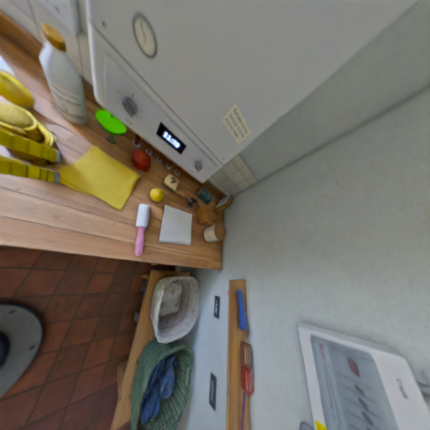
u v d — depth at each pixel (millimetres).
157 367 630
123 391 612
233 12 160
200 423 600
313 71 204
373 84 381
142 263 1169
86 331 790
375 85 383
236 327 524
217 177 842
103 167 445
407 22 280
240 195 966
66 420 646
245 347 497
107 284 933
